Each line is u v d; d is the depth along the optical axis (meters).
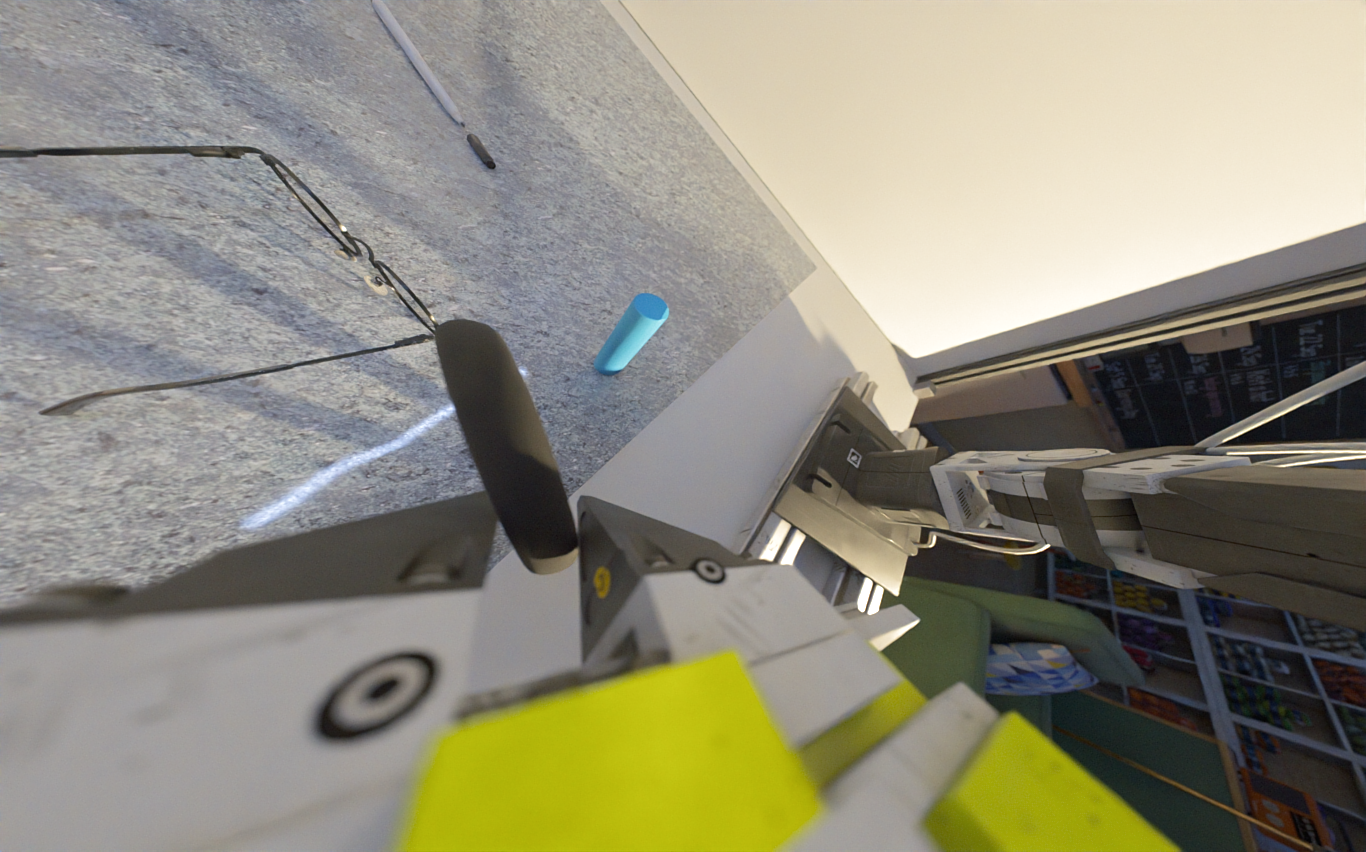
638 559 0.062
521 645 0.181
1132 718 1.485
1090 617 0.842
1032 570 3.172
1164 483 0.139
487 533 0.060
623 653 0.053
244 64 0.164
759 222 0.391
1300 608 0.114
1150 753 1.391
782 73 0.324
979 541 2.567
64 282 0.124
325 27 0.186
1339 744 1.869
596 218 0.263
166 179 0.143
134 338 0.130
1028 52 0.254
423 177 0.199
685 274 0.306
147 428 0.128
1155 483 0.143
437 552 0.052
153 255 0.137
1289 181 0.251
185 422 0.133
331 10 0.190
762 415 0.329
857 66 0.299
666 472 0.254
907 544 0.332
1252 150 0.247
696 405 0.284
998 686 0.972
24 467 0.112
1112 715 1.525
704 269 0.322
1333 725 1.847
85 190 0.130
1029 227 0.340
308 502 0.147
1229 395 1.337
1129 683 1.006
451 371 0.067
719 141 0.381
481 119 0.226
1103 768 1.432
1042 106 0.273
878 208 0.385
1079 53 0.245
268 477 0.142
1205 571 0.137
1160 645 2.428
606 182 0.276
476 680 0.168
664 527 0.089
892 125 0.321
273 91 0.168
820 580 0.328
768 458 0.321
